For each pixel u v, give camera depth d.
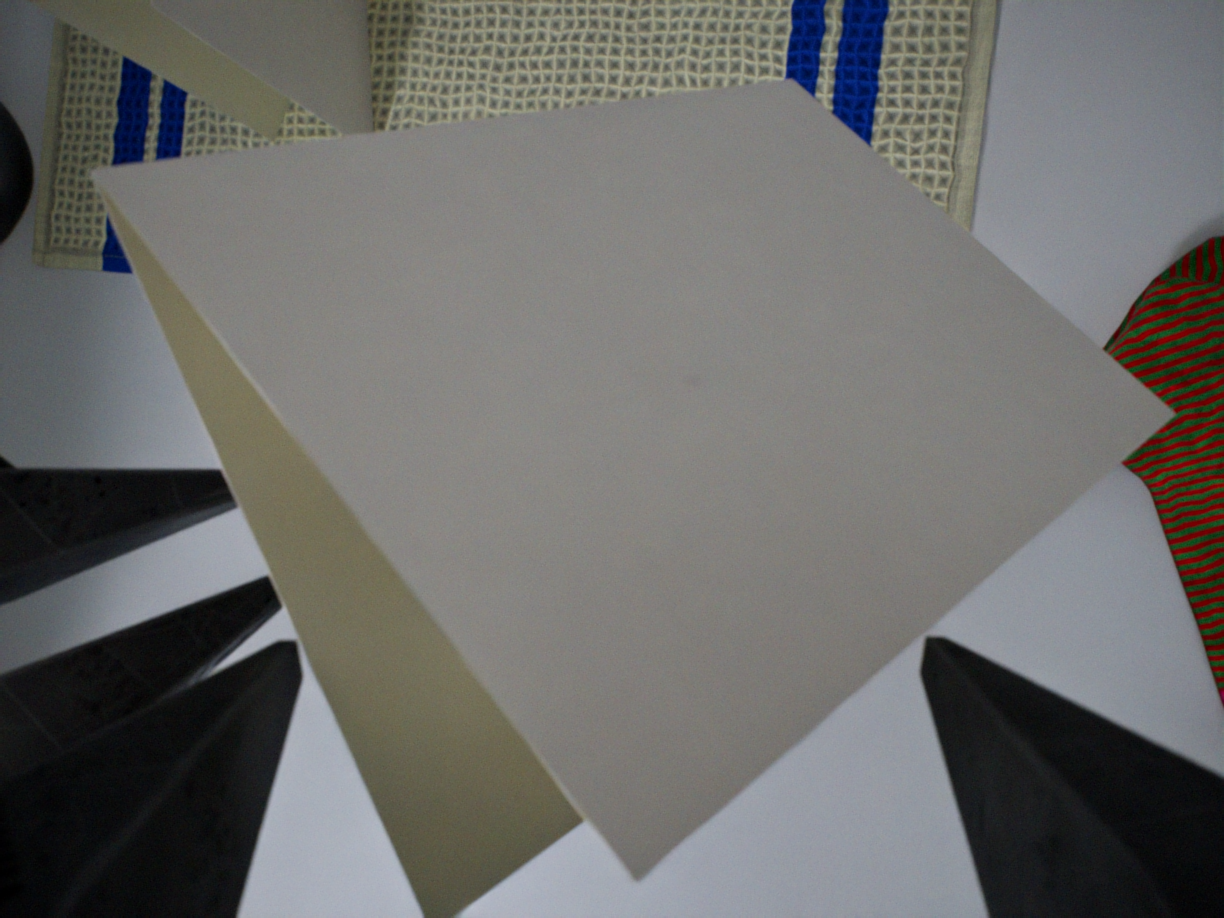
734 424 0.139
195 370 0.127
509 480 0.117
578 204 0.158
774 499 0.132
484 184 0.152
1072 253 0.395
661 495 0.125
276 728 0.123
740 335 0.152
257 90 0.443
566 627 0.107
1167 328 0.363
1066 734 0.103
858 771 0.414
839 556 0.130
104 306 0.493
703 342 0.148
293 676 0.129
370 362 0.121
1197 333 0.363
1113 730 0.104
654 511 0.123
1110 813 0.087
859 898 0.414
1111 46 0.392
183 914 0.096
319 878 0.469
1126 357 0.367
